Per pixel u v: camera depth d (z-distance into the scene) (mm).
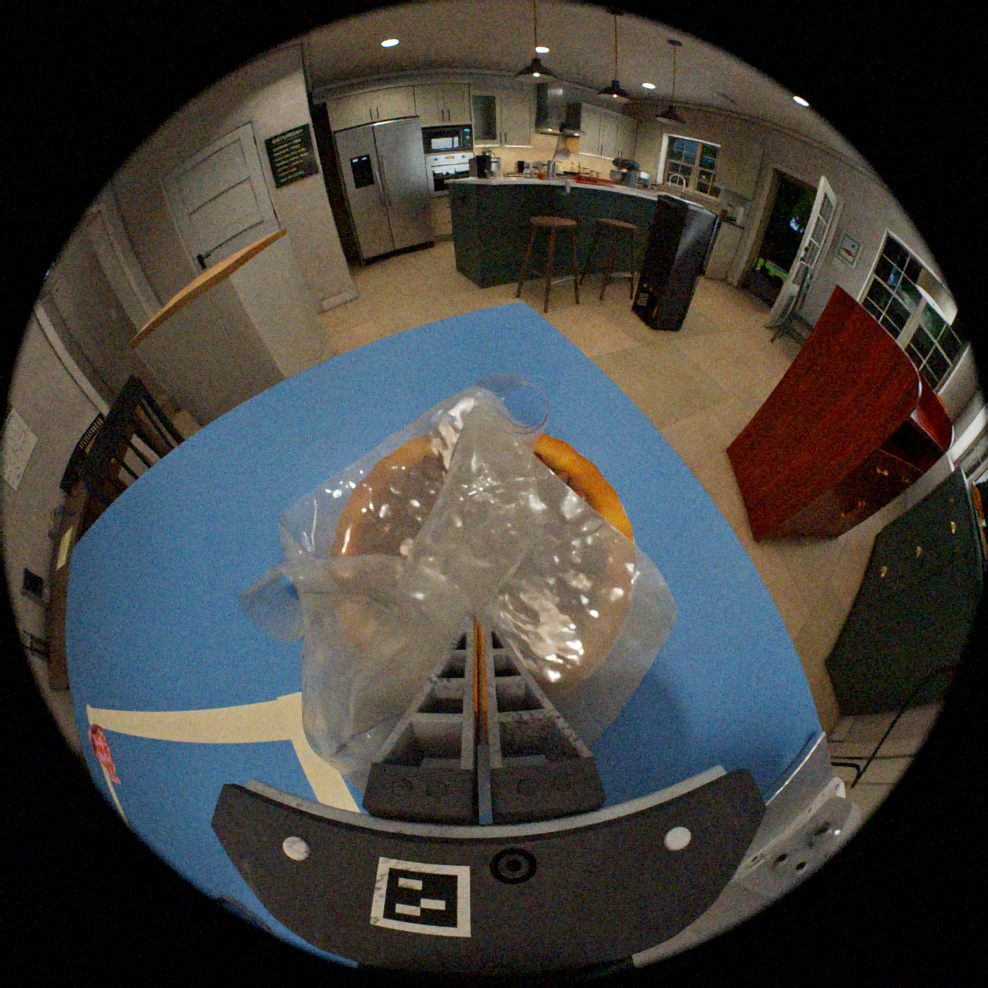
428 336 392
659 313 1653
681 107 1094
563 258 2098
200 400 916
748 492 1062
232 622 199
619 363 1560
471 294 2043
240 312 721
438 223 2765
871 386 364
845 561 876
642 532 239
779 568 925
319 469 281
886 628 389
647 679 179
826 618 762
